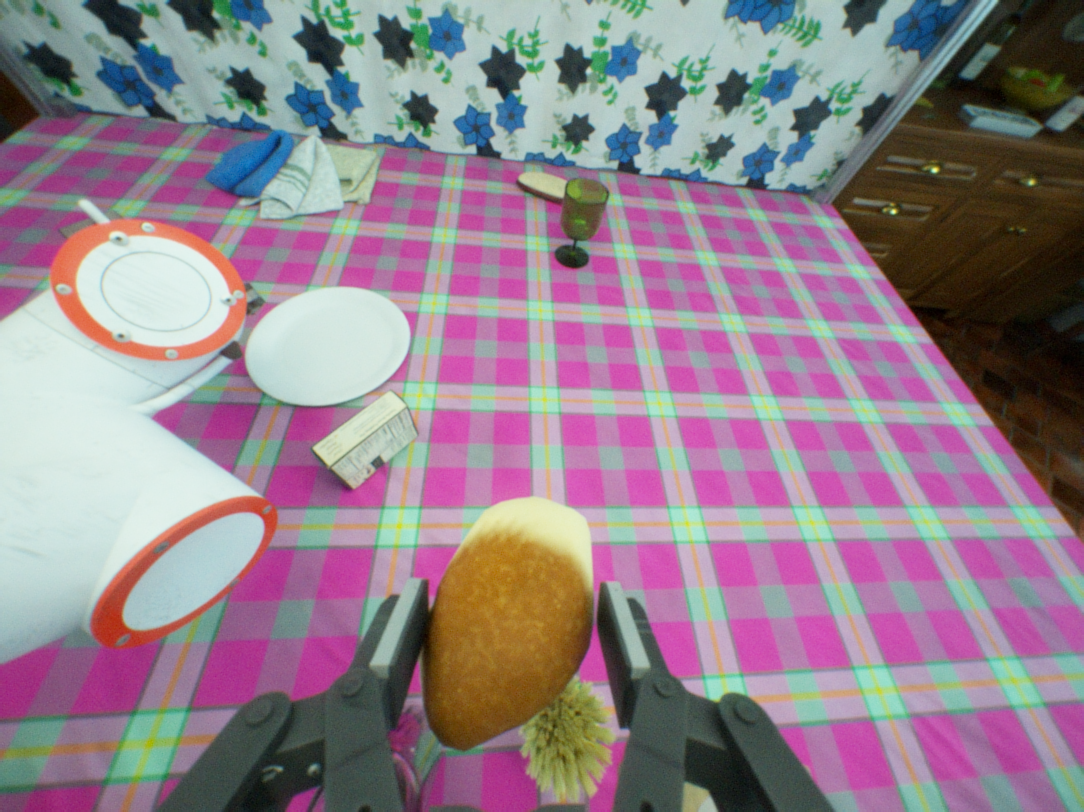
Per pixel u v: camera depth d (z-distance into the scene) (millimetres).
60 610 145
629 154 939
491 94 821
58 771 325
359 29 729
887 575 507
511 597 126
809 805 75
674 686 97
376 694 92
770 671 432
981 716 435
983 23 1473
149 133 809
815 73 809
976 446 645
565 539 134
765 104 856
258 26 715
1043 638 490
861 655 452
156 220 678
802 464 582
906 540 538
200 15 703
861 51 777
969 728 427
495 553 131
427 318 639
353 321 615
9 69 732
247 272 642
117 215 330
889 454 613
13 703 343
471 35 737
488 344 627
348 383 555
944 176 1476
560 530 136
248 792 76
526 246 771
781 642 449
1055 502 1642
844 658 448
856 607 481
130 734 342
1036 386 2022
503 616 123
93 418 195
